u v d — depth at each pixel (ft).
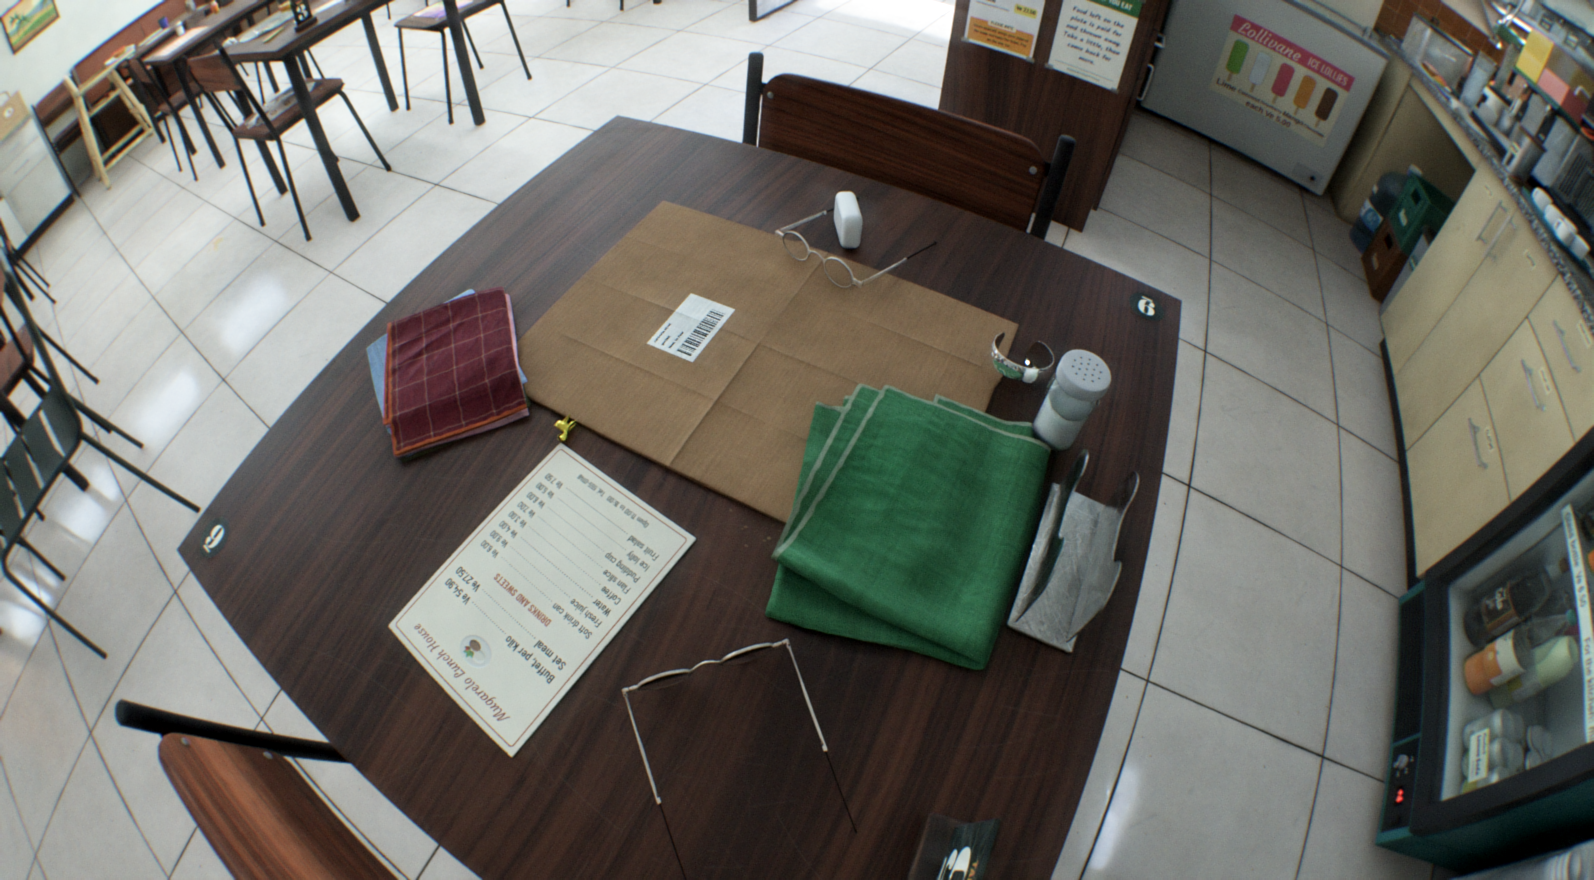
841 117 2.618
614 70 8.437
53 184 7.478
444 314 1.961
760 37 9.157
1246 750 3.463
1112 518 1.508
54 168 7.324
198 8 8.448
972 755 1.323
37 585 3.495
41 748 2.633
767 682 1.414
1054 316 2.097
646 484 1.692
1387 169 6.423
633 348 1.937
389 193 6.738
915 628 1.441
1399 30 5.870
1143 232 6.539
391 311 2.056
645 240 2.230
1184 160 7.717
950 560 1.557
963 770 1.304
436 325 1.935
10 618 3.206
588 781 1.266
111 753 2.867
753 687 1.406
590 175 2.507
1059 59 5.120
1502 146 3.420
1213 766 3.425
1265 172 7.923
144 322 5.620
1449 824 2.186
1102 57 4.881
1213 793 3.321
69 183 8.667
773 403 1.831
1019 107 5.720
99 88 8.211
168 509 4.181
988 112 5.935
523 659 1.406
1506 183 3.112
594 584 1.523
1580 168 2.614
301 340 5.334
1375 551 4.297
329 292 5.724
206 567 1.458
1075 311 2.118
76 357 5.319
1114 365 1.984
